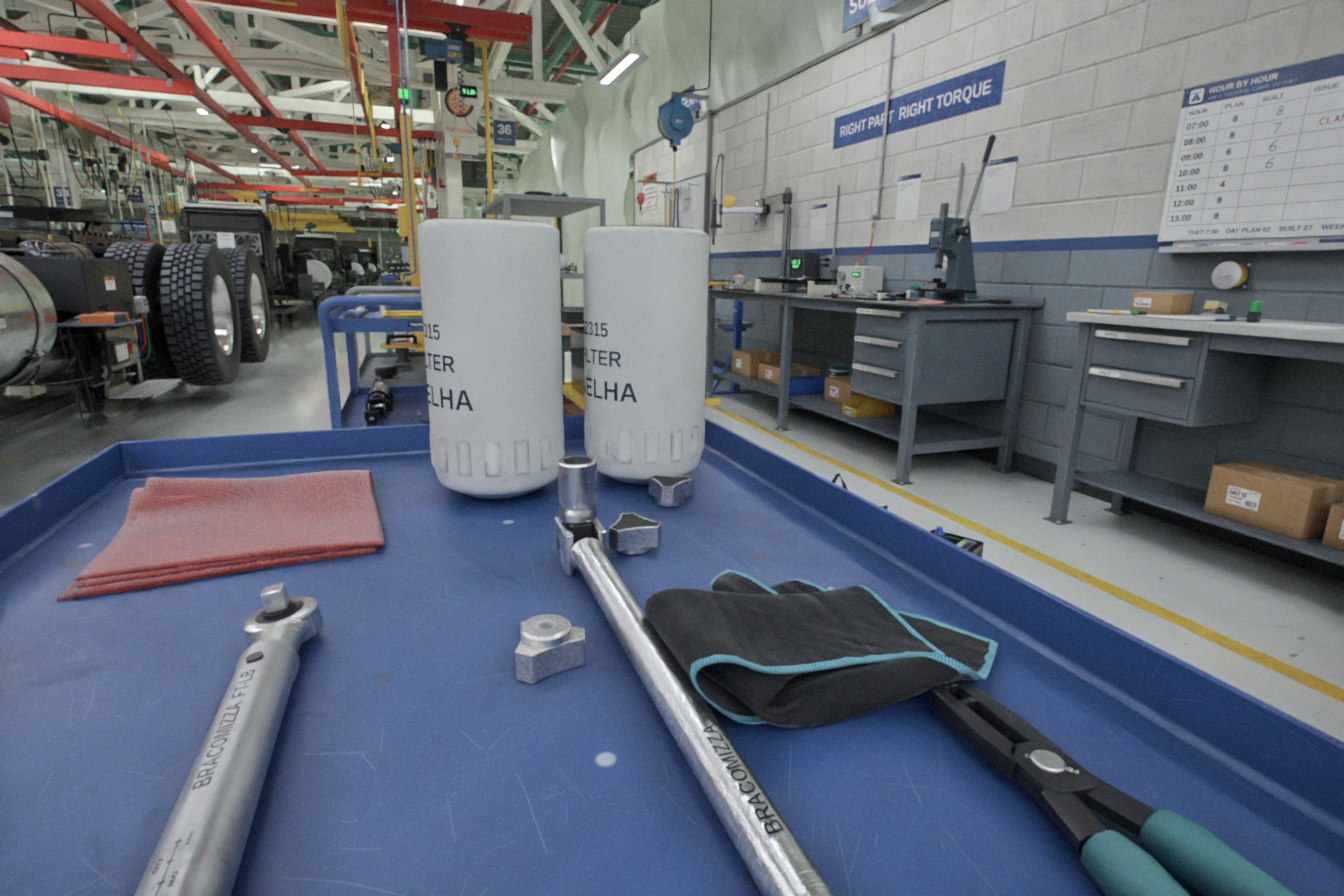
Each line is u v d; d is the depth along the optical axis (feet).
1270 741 0.847
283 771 0.844
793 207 18.661
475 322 1.643
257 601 1.267
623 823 0.775
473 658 1.096
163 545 1.445
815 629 1.057
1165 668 0.963
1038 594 1.155
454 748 0.891
